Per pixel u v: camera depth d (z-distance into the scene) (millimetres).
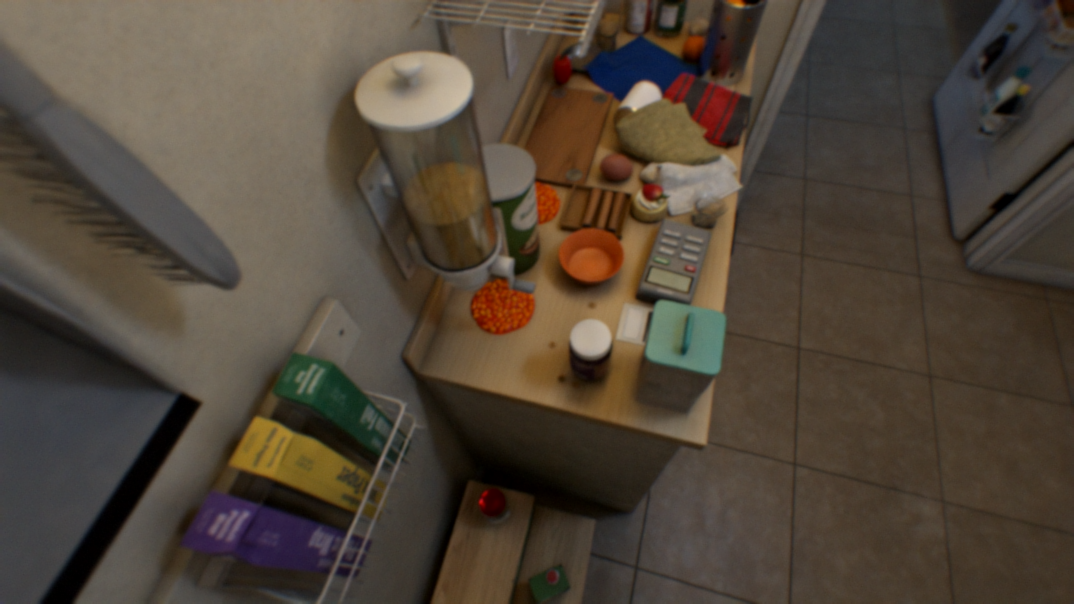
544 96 1348
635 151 1183
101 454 353
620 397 914
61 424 329
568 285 1041
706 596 1539
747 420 1807
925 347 1916
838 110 2596
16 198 312
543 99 1342
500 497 1284
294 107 522
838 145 2471
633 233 1101
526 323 996
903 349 1916
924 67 2735
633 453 1074
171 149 403
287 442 499
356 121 628
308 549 564
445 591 1294
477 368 956
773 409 1823
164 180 403
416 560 1245
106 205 303
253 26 452
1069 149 1766
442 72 559
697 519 1650
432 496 1258
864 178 2356
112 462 360
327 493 584
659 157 1160
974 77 2041
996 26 2180
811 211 2272
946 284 2050
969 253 2077
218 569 530
